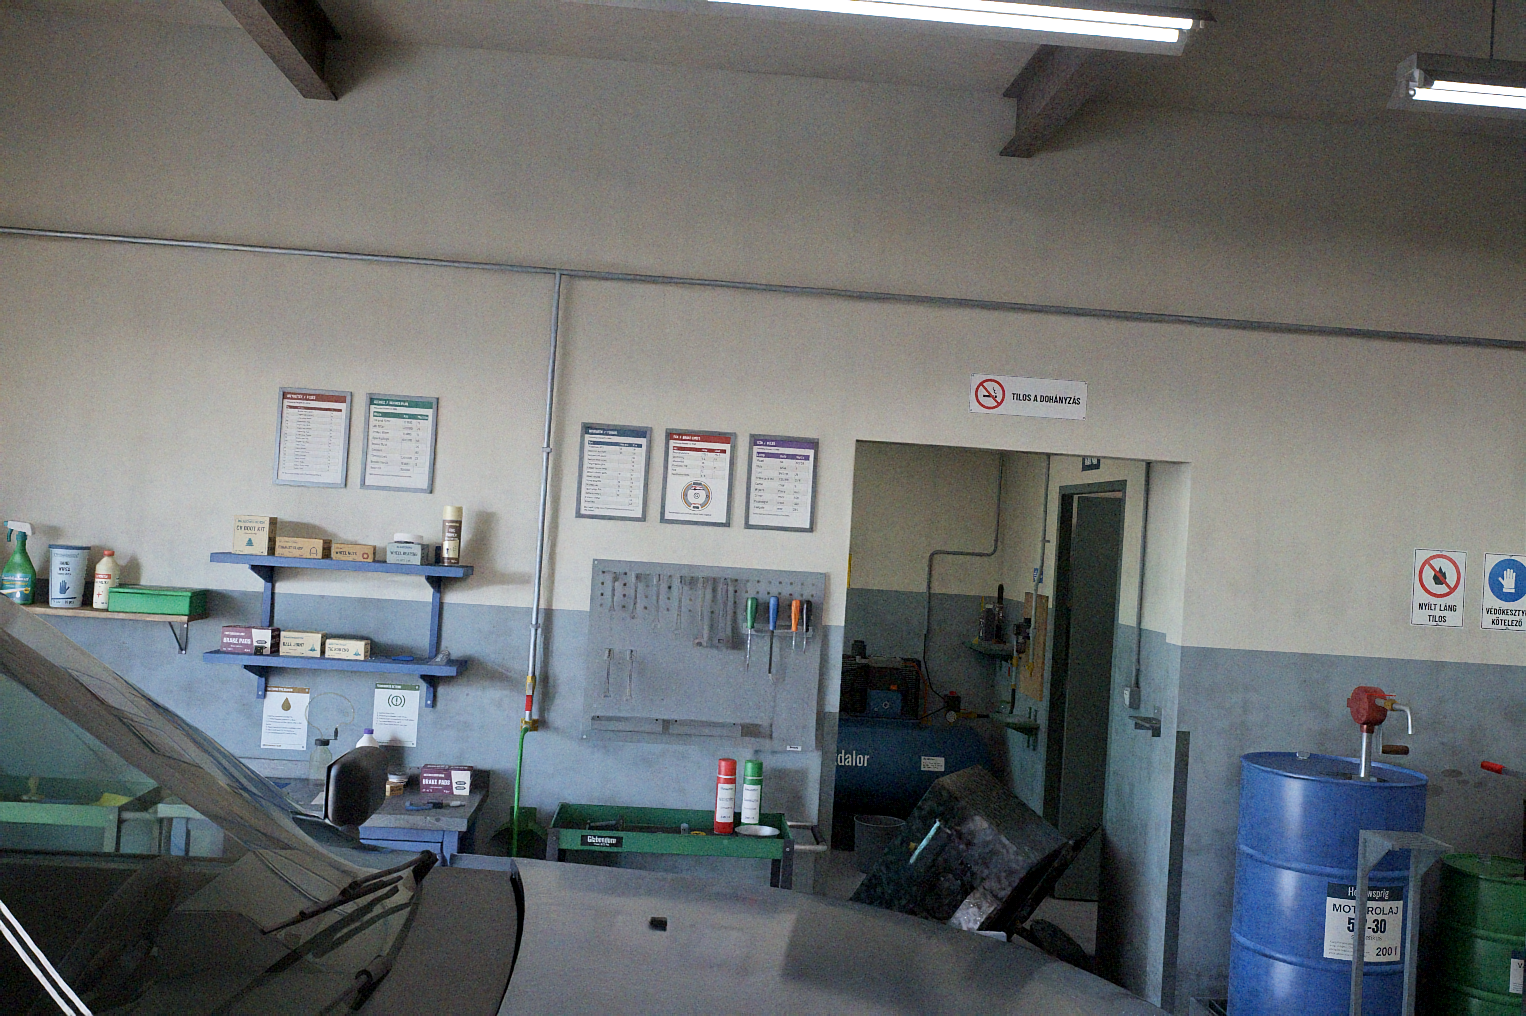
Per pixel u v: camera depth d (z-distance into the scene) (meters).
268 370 4.699
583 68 4.786
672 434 4.786
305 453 4.699
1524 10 3.886
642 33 4.513
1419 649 4.964
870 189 4.849
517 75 4.770
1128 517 6.172
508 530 4.747
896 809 7.979
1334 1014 4.325
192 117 4.693
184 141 4.690
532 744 4.743
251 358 4.696
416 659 4.630
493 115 4.762
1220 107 4.886
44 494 4.643
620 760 4.763
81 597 4.554
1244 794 4.617
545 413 4.761
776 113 4.830
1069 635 7.317
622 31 4.506
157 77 4.686
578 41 4.627
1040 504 7.669
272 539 4.574
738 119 4.821
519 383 4.756
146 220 4.678
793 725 4.784
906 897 5.535
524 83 4.771
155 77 4.686
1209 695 4.909
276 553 4.515
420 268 4.739
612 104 4.791
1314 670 4.937
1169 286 4.919
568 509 4.762
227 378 4.689
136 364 4.669
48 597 4.639
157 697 4.659
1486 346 4.997
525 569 4.750
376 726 4.706
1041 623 7.425
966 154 4.875
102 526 4.654
